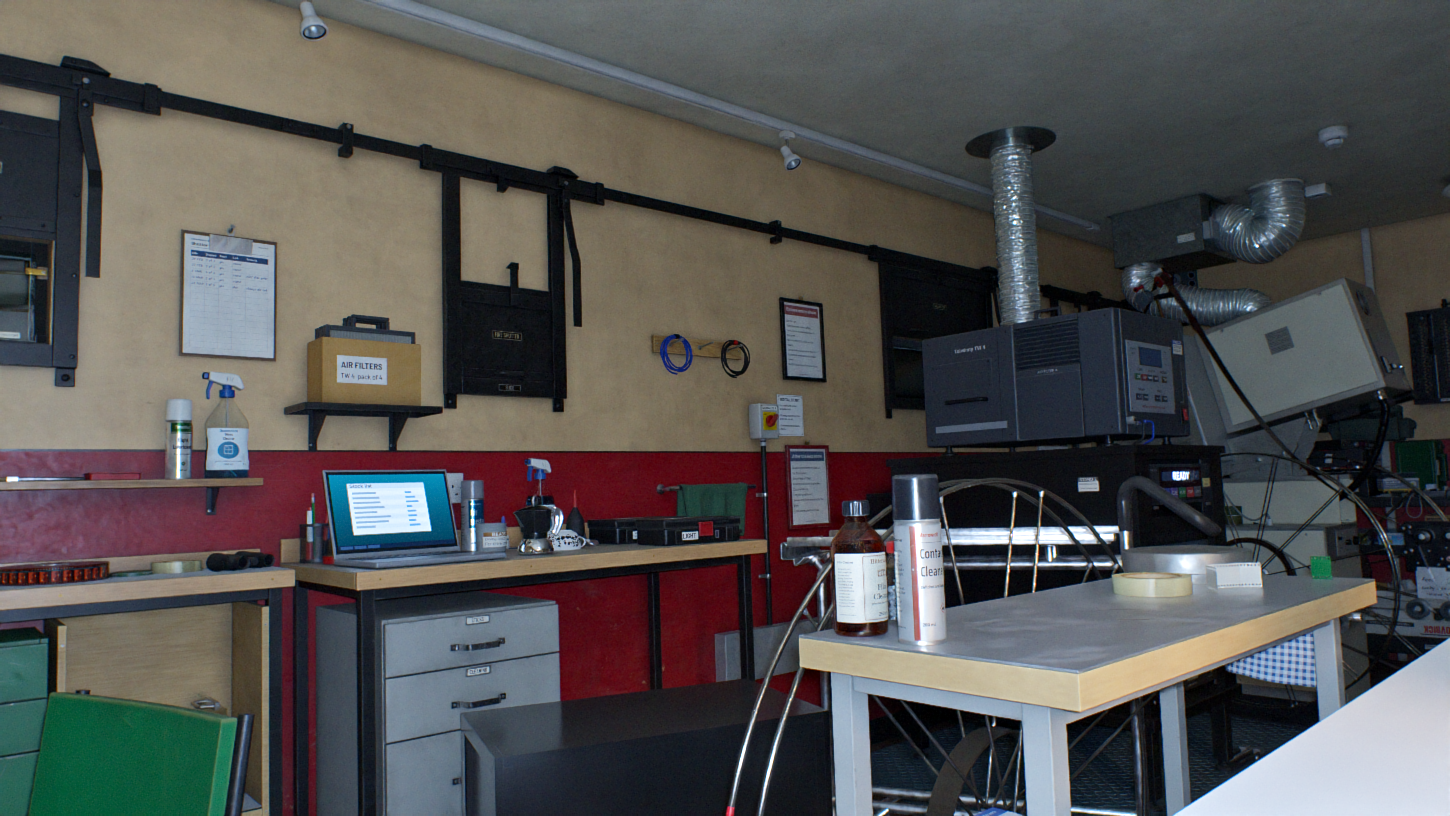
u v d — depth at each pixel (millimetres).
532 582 2318
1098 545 3035
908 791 2382
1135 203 4636
